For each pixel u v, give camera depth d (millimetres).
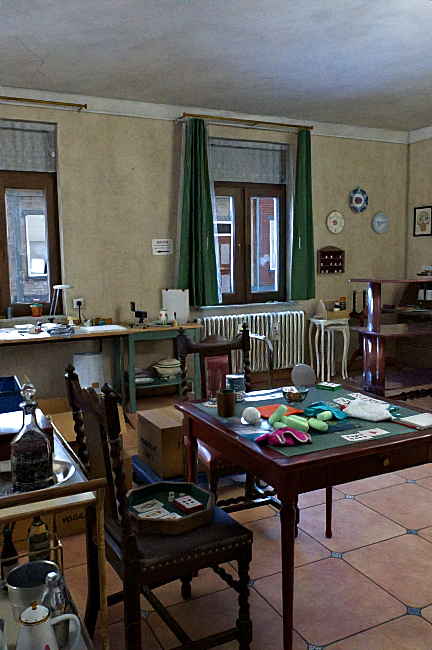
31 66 4071
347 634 1971
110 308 5167
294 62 4073
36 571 1856
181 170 5246
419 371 4562
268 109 5361
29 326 4669
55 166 4961
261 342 5756
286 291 6146
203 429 2157
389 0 3105
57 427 2635
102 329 4414
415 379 4272
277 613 2095
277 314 5824
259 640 1947
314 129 5918
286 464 1593
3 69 4125
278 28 3462
